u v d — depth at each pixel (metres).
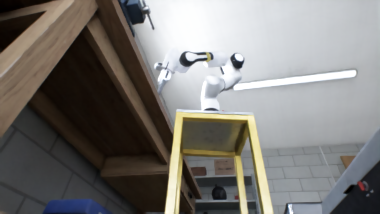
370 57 2.573
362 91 2.975
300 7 2.189
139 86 1.003
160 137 1.288
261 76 2.876
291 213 2.011
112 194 1.702
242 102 3.266
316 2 2.145
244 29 2.397
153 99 1.064
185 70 1.455
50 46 0.510
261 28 2.377
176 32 2.468
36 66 0.467
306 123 3.554
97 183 1.532
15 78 0.417
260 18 2.295
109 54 0.809
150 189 1.558
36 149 1.085
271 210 0.767
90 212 0.826
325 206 1.573
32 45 0.462
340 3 2.140
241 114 1.065
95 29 0.736
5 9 0.760
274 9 2.218
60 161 1.229
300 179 3.716
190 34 2.477
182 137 1.188
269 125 3.647
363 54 2.548
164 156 1.326
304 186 3.628
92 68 0.938
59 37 0.542
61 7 0.590
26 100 0.435
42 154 1.117
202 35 2.478
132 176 1.406
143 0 0.796
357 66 2.677
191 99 3.278
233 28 2.395
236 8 2.231
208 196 3.855
